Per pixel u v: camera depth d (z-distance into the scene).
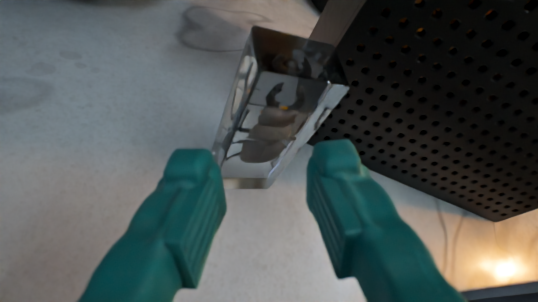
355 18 0.151
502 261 0.266
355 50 0.166
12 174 0.149
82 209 0.154
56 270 0.136
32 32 0.198
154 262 0.069
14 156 0.154
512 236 0.293
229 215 0.185
